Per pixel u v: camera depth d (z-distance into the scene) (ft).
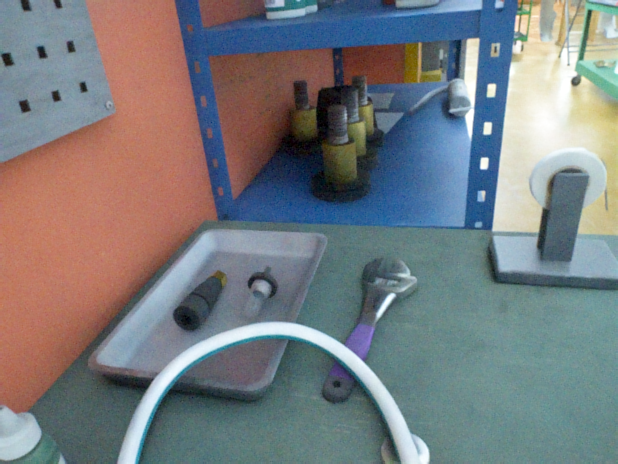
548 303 1.607
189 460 1.189
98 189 1.654
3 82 1.209
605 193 1.617
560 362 1.367
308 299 1.754
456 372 1.369
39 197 1.403
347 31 1.987
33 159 1.377
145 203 1.934
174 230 2.166
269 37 2.080
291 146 3.439
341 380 1.328
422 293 1.722
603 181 1.581
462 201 2.524
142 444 1.178
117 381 1.442
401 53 5.818
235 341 1.366
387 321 1.600
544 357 1.389
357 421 1.248
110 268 1.732
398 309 1.652
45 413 1.373
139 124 1.875
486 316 1.576
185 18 2.122
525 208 7.806
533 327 1.508
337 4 3.439
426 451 1.126
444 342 1.484
